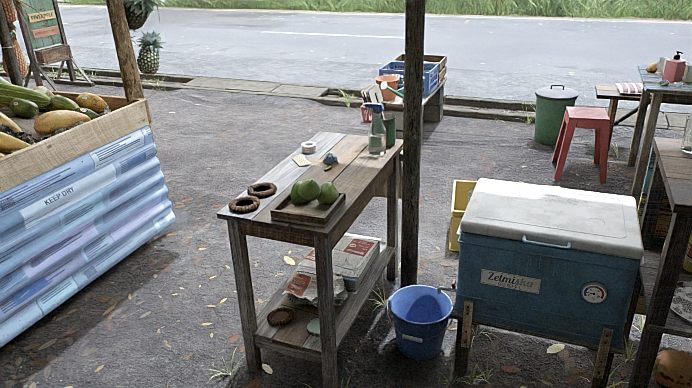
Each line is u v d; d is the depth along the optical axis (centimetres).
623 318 184.1
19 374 226.0
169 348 237.7
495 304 198.8
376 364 225.6
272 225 183.7
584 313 187.2
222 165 422.1
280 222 184.0
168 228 333.5
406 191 245.7
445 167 406.9
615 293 180.1
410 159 238.4
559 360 224.9
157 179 313.6
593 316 186.4
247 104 566.8
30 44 601.3
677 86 325.2
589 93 546.3
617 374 217.1
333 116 524.5
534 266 186.7
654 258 208.0
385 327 246.3
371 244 259.4
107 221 283.0
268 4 1188.6
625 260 174.8
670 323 174.4
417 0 209.8
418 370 222.0
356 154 237.2
